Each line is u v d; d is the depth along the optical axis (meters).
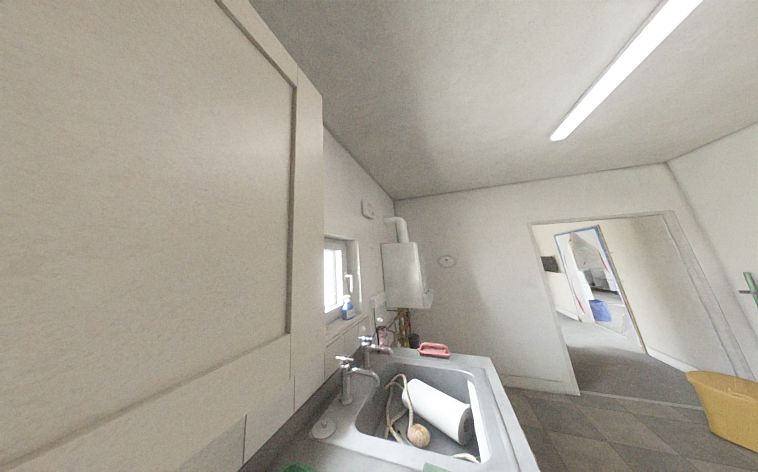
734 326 1.317
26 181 0.097
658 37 0.615
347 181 1.183
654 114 1.032
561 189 1.803
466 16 0.578
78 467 0.094
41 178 0.101
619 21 0.606
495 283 1.821
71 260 0.105
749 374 1.258
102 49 0.128
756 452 1.032
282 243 0.245
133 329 0.122
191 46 0.181
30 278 0.094
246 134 0.221
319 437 0.526
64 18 0.116
